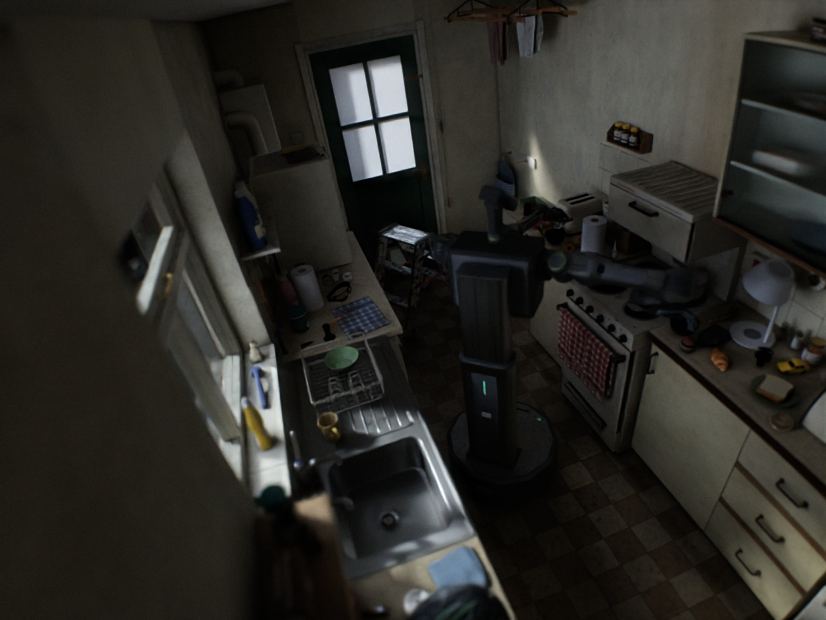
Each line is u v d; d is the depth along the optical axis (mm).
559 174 3413
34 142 536
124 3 764
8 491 347
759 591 1804
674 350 1976
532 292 1888
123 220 787
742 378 1788
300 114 3586
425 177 4112
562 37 2858
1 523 327
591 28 2575
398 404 1975
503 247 1887
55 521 395
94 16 826
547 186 3627
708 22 1843
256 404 1842
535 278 1869
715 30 1825
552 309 3032
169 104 1405
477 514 2498
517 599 2114
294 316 2395
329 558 955
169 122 1344
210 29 3103
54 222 547
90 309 587
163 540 594
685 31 1976
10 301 422
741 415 1676
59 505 409
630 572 2121
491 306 1866
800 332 1813
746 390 1737
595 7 2479
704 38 1894
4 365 390
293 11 3191
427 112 3841
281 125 3589
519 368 3345
